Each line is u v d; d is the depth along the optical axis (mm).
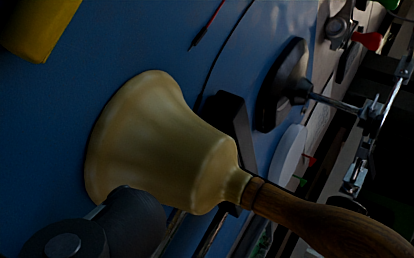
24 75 156
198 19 251
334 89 764
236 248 547
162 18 219
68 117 185
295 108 547
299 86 421
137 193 111
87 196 218
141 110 208
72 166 199
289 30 408
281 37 395
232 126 293
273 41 380
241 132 312
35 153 175
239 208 377
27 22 133
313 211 193
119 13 189
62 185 198
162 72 232
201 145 204
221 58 298
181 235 356
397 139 949
